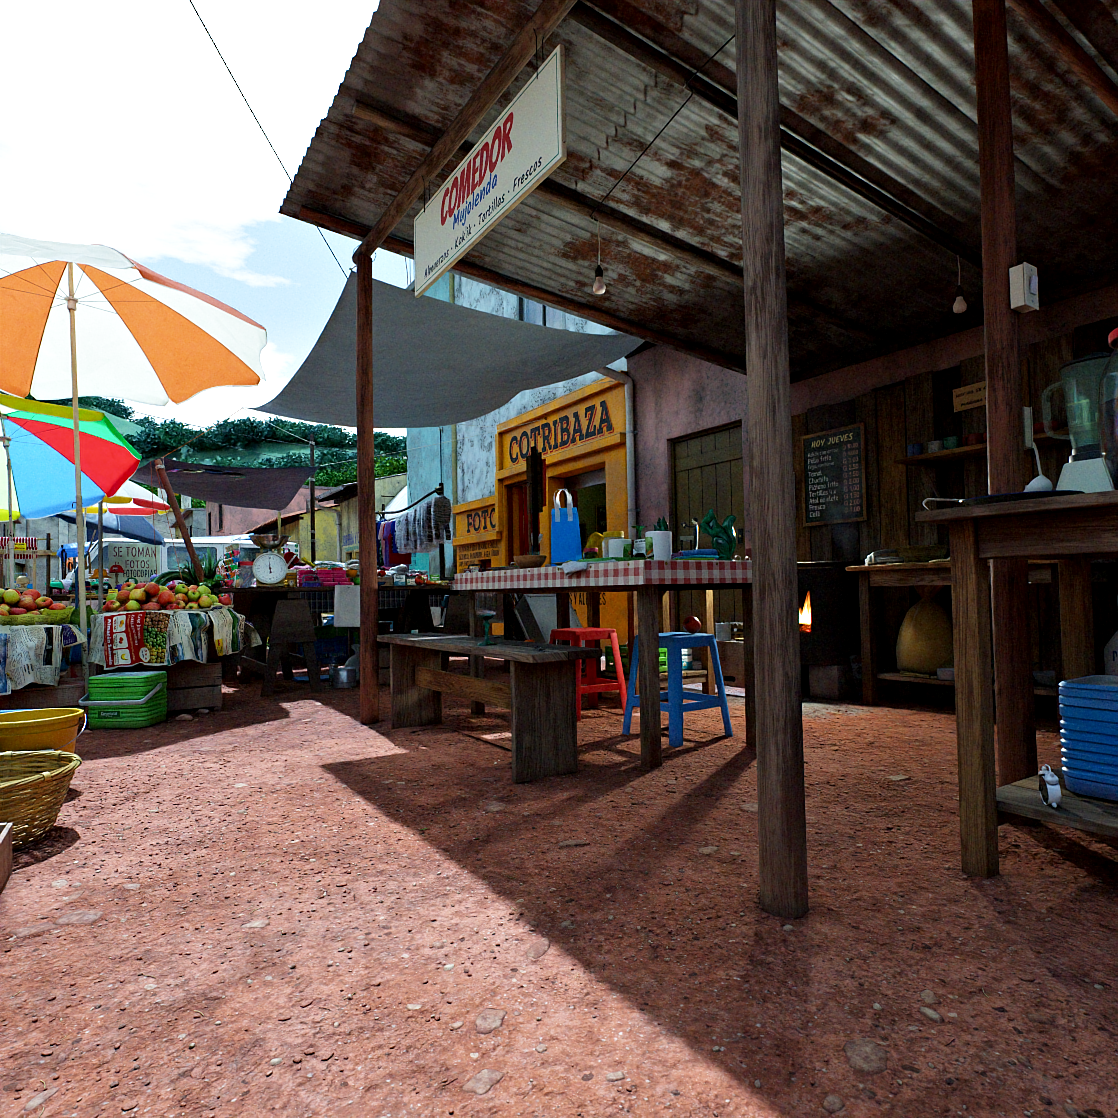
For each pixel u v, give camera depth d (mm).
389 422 6515
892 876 1556
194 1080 944
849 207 3221
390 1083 928
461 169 2650
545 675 2451
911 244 3485
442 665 5252
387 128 2772
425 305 4090
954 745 2800
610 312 4403
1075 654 1842
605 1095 898
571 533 3353
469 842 1824
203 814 2106
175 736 3305
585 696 4297
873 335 4403
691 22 2301
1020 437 1904
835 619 4039
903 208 3117
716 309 4271
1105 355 1672
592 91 2602
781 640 1383
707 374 6054
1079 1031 1008
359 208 3462
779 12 2227
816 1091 898
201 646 3868
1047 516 1437
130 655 3724
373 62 2529
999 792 1620
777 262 1432
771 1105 875
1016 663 1880
